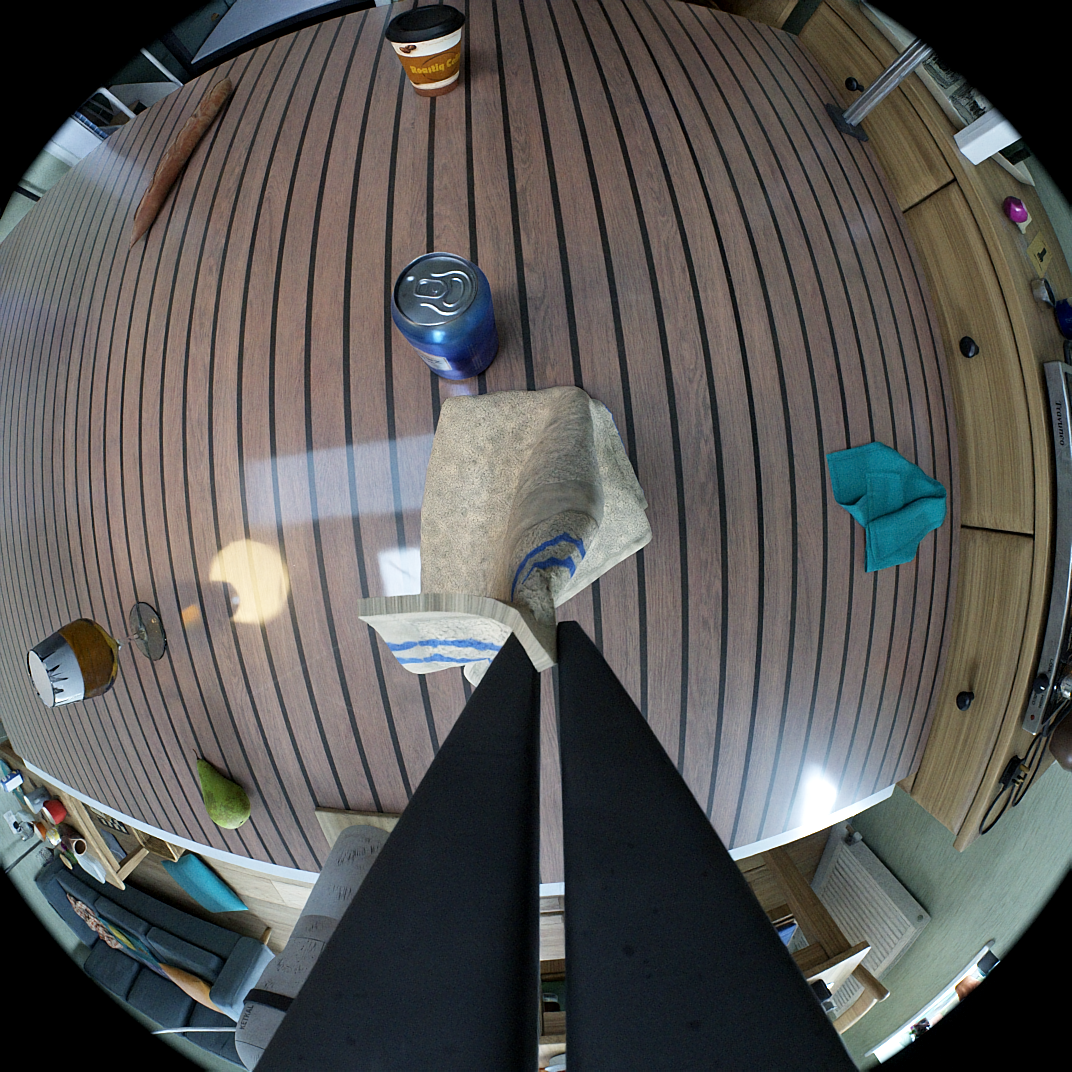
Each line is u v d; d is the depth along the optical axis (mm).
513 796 56
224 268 334
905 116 262
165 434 351
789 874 812
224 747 391
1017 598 339
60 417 337
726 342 362
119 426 346
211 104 267
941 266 366
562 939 1261
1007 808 339
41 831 683
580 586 376
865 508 377
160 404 347
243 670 381
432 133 326
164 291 331
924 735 425
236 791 374
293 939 221
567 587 375
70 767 395
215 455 357
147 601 370
